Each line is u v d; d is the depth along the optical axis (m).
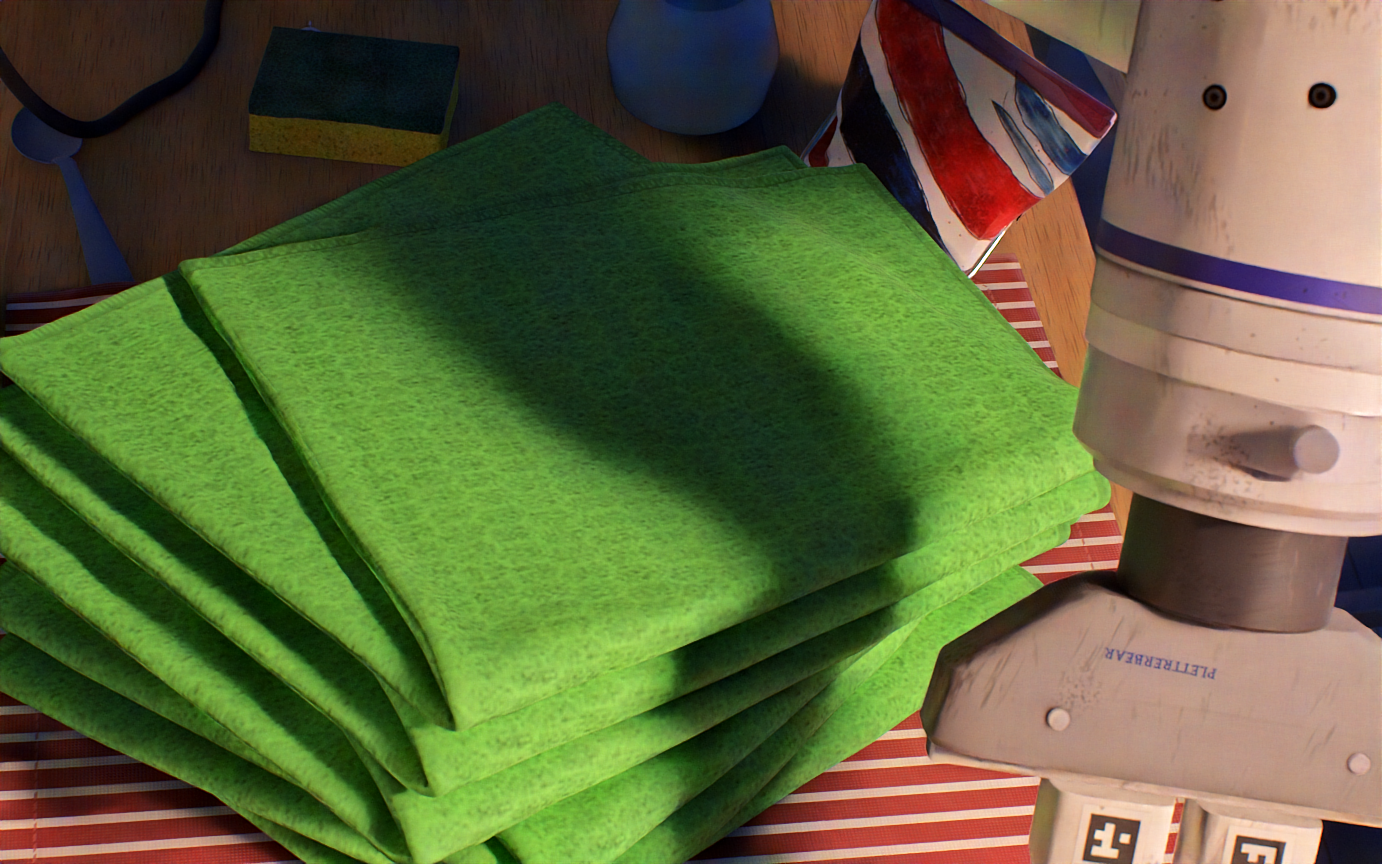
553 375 0.882
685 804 0.857
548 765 0.791
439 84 1.145
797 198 0.989
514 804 0.783
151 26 1.200
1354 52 0.652
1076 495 0.886
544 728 0.781
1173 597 0.709
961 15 1.083
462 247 0.929
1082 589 0.725
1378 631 2.255
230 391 0.868
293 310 0.890
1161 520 0.711
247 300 0.894
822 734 0.909
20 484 0.876
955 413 0.881
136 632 0.826
